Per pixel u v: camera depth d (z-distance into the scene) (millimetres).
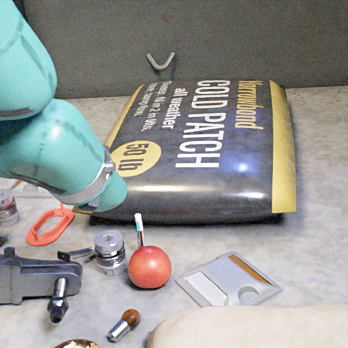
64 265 756
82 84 1347
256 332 530
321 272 737
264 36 1248
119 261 761
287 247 790
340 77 1277
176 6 1235
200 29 1255
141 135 955
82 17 1267
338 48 1246
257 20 1233
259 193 799
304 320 546
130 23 1263
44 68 484
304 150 1034
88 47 1300
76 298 736
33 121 534
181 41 1272
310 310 562
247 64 1283
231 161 846
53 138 528
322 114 1163
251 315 555
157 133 953
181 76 1313
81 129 554
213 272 725
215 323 548
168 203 811
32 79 474
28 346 669
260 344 515
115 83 1337
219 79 1163
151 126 981
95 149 578
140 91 1153
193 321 560
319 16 1216
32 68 472
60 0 1253
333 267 744
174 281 748
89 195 599
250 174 821
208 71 1301
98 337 672
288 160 890
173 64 1300
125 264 778
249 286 699
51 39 1299
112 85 1341
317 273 736
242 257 772
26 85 472
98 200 609
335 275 730
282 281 729
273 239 808
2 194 898
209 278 719
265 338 522
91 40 1291
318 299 695
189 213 802
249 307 575
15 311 725
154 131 962
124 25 1267
